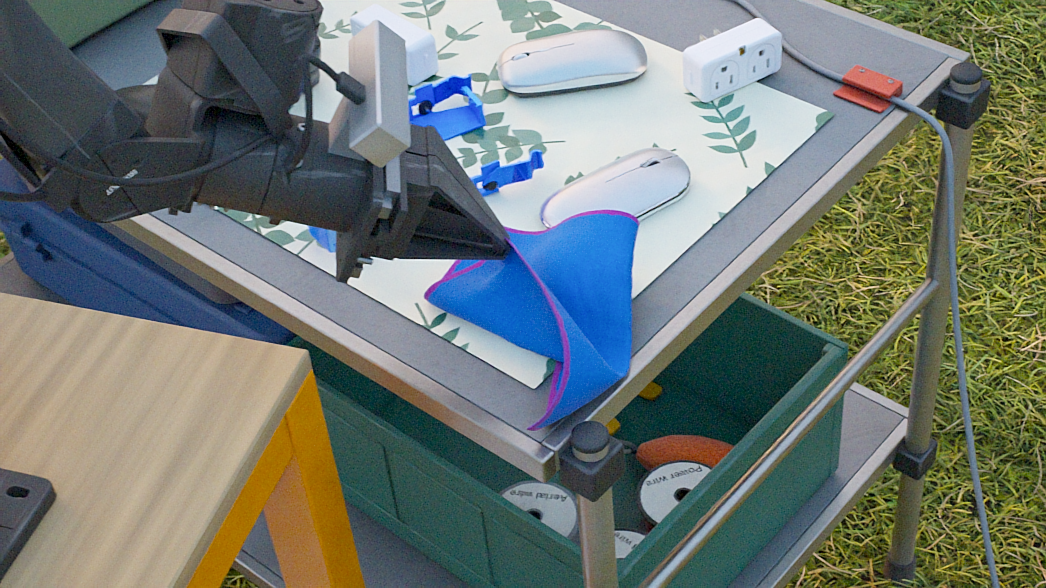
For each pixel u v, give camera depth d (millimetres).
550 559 1238
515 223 1105
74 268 1599
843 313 1869
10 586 865
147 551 875
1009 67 2185
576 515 1350
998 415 1738
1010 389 1765
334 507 1061
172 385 965
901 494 1505
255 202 926
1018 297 1866
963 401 1223
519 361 1009
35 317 1019
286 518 1044
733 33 1185
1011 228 1943
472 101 1183
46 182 829
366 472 1383
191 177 859
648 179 1100
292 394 967
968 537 1625
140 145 853
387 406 1532
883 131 1149
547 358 1009
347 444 1376
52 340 1002
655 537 1204
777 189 1112
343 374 1458
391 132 876
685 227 1088
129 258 1519
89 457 928
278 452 966
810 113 1168
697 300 1038
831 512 1410
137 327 1005
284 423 967
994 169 2034
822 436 1376
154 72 1272
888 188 2014
